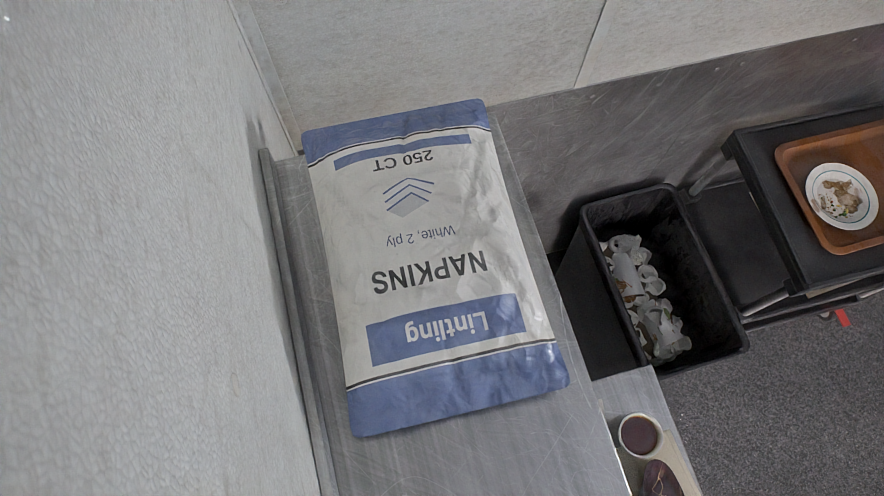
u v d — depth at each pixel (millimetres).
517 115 1103
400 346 512
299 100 891
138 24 320
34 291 166
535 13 851
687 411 1972
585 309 1793
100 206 222
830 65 1258
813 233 1313
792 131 1415
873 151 1395
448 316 517
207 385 291
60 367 169
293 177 644
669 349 1624
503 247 544
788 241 1290
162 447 223
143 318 236
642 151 1421
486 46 892
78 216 203
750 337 2071
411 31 817
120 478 187
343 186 573
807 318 2100
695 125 1363
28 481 143
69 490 158
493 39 881
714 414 1969
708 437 1940
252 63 749
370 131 614
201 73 447
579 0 850
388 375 510
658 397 1148
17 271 160
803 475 1898
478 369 519
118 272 223
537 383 527
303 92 876
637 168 1515
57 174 195
